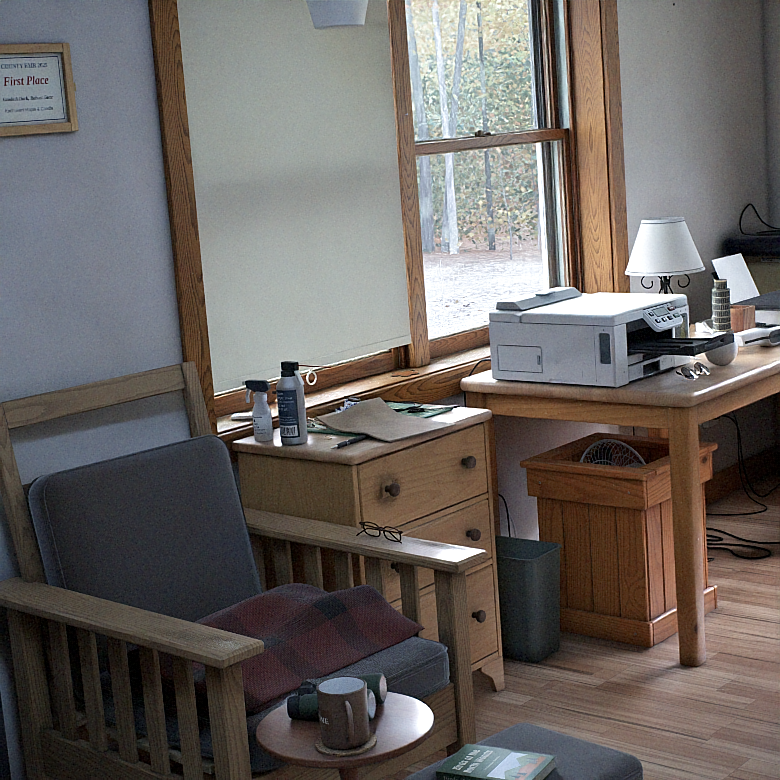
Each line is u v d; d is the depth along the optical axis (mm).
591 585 4443
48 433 3444
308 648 3140
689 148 5529
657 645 4349
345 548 3398
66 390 3407
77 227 3471
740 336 4522
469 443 3932
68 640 3258
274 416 3987
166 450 3470
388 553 3310
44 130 3367
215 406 4011
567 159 5178
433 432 3800
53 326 3437
